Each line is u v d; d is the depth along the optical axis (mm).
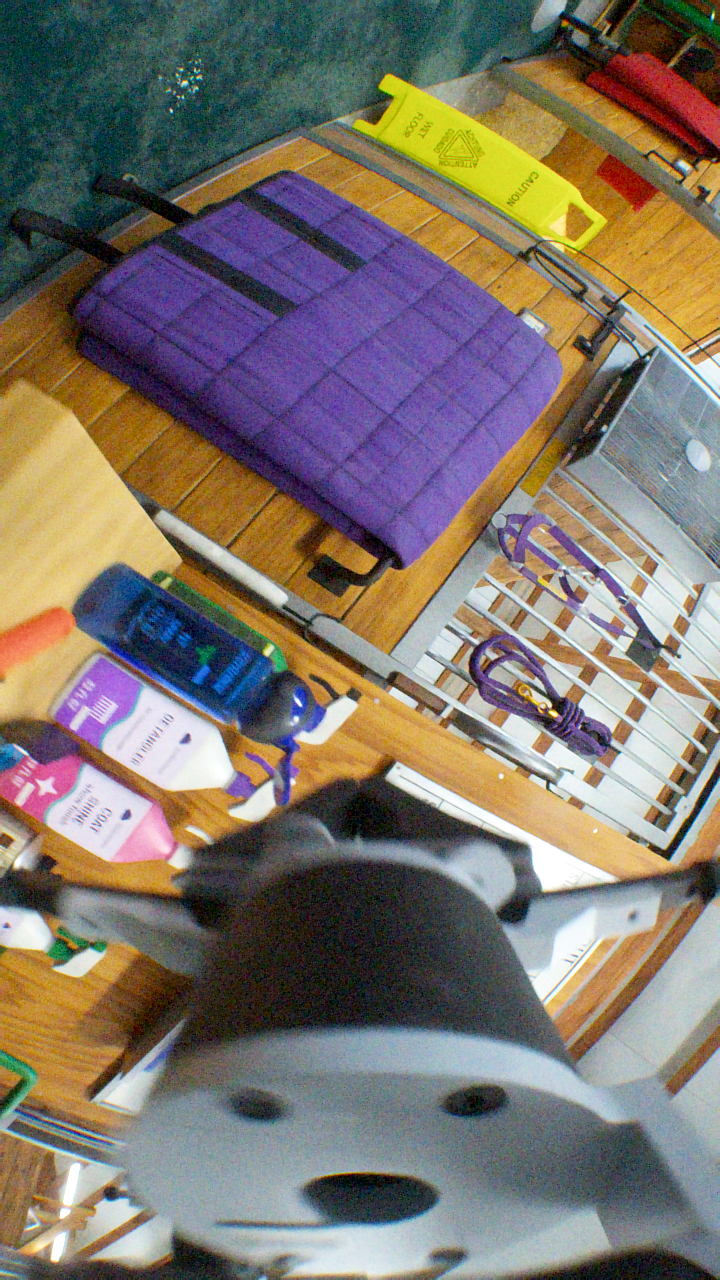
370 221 797
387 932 54
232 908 77
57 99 488
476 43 1069
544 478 1072
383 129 1188
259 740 390
